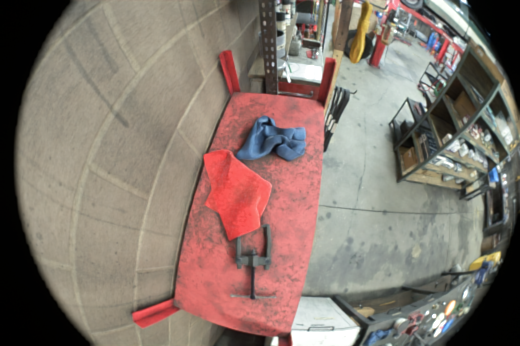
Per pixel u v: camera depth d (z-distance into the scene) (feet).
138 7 0.475
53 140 0.257
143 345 0.475
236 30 2.019
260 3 1.241
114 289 0.555
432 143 4.119
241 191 1.673
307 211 1.629
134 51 0.664
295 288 1.305
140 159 0.998
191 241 1.538
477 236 3.292
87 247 0.449
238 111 2.199
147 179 1.095
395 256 4.588
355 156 6.482
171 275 1.369
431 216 4.960
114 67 0.564
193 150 1.768
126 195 0.870
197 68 1.463
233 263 1.442
